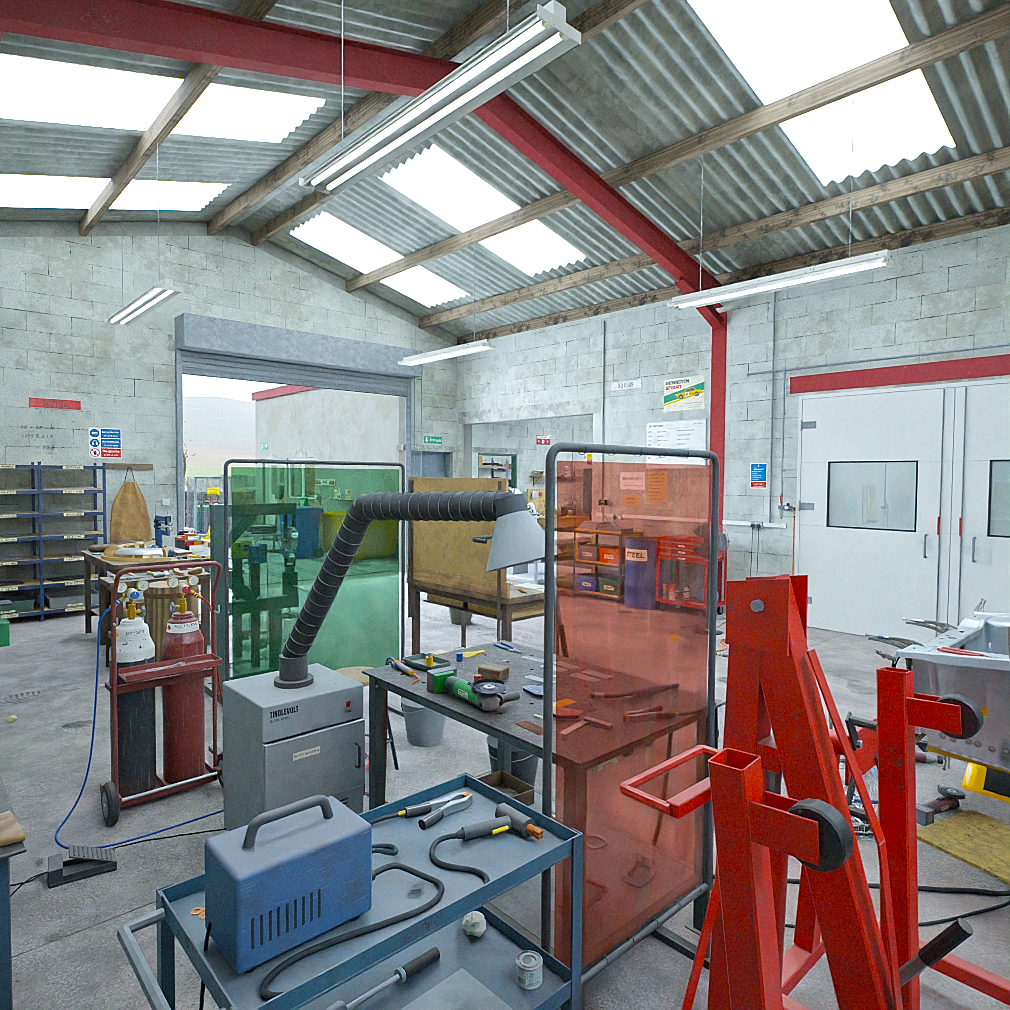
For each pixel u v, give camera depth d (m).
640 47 5.195
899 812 1.463
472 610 4.806
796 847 0.942
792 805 0.993
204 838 3.065
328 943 1.189
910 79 5.023
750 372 7.934
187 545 11.947
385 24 4.921
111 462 8.407
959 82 4.950
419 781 3.651
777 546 7.735
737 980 1.034
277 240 9.634
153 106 5.531
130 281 8.482
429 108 2.896
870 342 6.957
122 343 8.446
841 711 4.796
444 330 11.844
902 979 1.230
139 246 8.538
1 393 7.637
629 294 9.187
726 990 1.407
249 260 9.486
